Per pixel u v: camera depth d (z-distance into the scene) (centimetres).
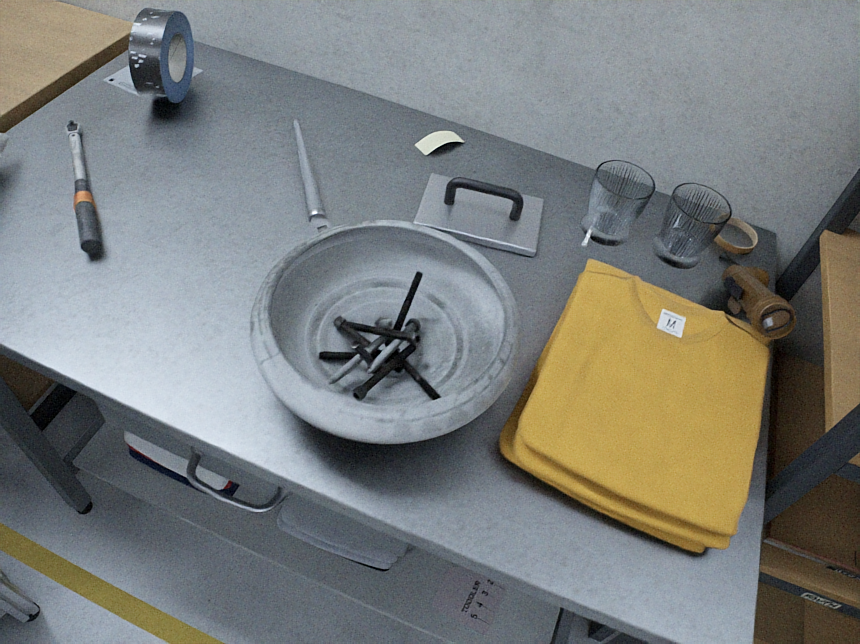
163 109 103.0
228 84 109.6
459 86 105.6
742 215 102.8
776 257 105.8
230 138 100.1
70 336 73.2
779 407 104.9
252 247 85.7
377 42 105.2
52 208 85.9
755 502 70.3
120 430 136.5
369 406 60.8
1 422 110.4
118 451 133.4
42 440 119.4
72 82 109.1
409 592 122.8
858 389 75.0
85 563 136.3
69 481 132.2
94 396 70.6
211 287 80.5
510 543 64.2
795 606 123.6
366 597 121.2
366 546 122.0
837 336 80.3
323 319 74.1
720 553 66.0
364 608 138.5
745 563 65.6
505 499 67.2
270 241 86.8
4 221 83.3
